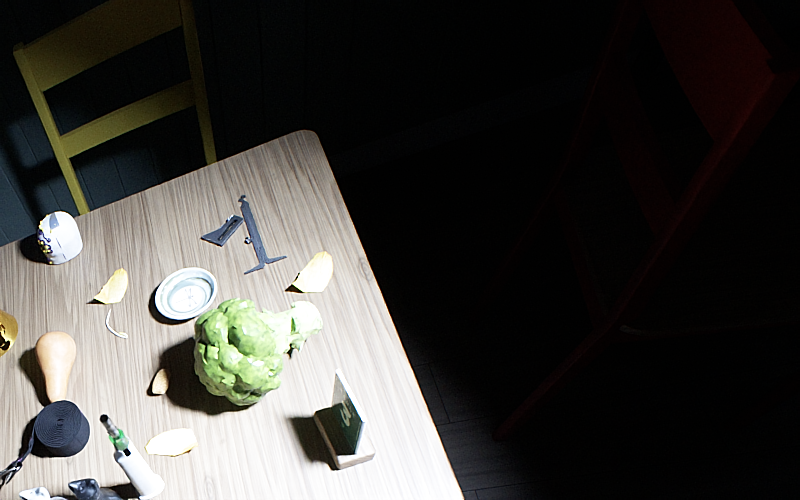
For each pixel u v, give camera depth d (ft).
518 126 5.003
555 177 3.254
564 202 3.232
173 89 3.787
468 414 4.236
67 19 4.226
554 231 4.512
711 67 1.933
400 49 4.476
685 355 3.828
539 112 4.974
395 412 2.113
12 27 4.266
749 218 2.719
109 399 2.672
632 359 3.945
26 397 2.889
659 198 2.318
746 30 1.788
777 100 1.744
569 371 3.185
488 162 4.983
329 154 5.328
